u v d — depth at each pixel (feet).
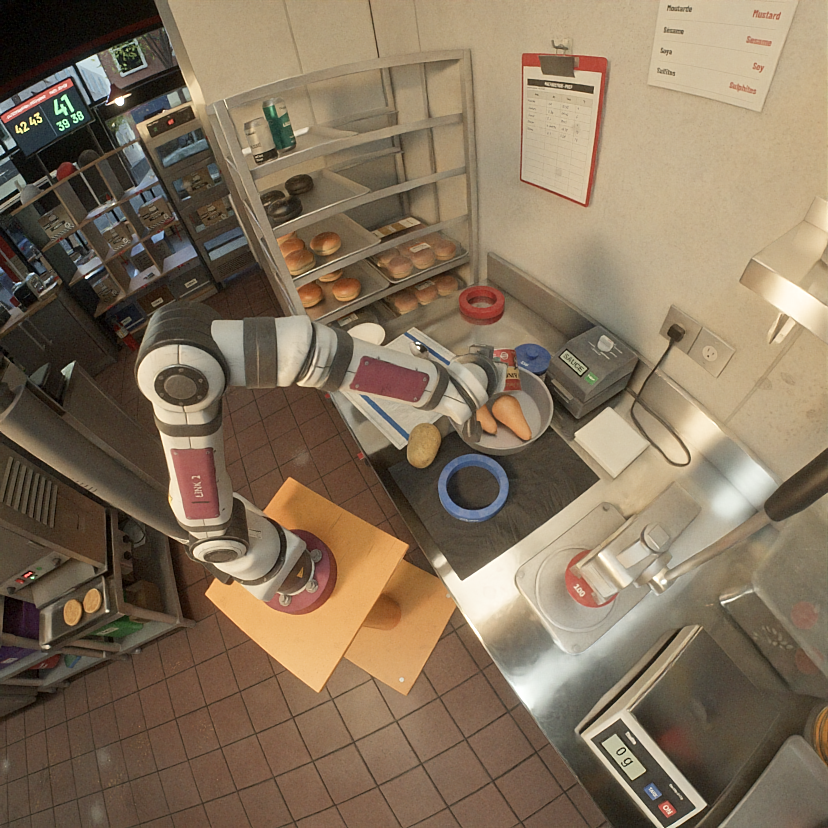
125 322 9.457
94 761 3.218
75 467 0.989
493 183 3.081
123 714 3.728
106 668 4.169
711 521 2.028
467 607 2.003
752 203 1.297
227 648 4.423
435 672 4.062
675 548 1.982
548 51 1.739
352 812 3.014
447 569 2.162
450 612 4.486
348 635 1.951
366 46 3.087
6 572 2.548
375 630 4.443
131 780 3.123
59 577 3.175
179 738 3.573
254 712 3.852
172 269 9.194
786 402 1.599
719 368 1.950
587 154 1.972
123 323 9.433
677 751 1.142
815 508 1.583
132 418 5.643
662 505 1.410
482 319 3.524
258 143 2.370
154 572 4.740
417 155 3.880
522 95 2.088
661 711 1.283
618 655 1.681
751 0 0.732
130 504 1.242
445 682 3.969
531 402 2.836
